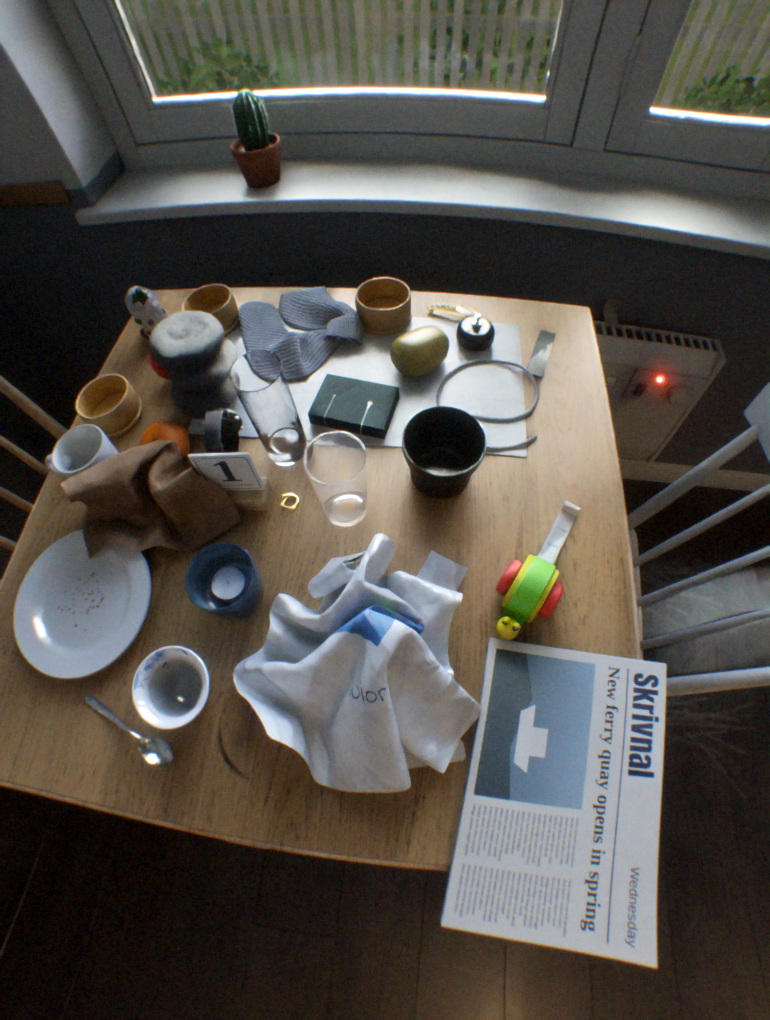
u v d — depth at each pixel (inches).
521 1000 32.89
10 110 25.78
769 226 29.12
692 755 41.75
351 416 24.34
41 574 20.78
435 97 28.88
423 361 25.06
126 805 16.61
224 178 32.17
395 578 19.59
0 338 40.16
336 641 16.66
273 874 37.90
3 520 42.86
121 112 30.39
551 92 27.64
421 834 16.27
